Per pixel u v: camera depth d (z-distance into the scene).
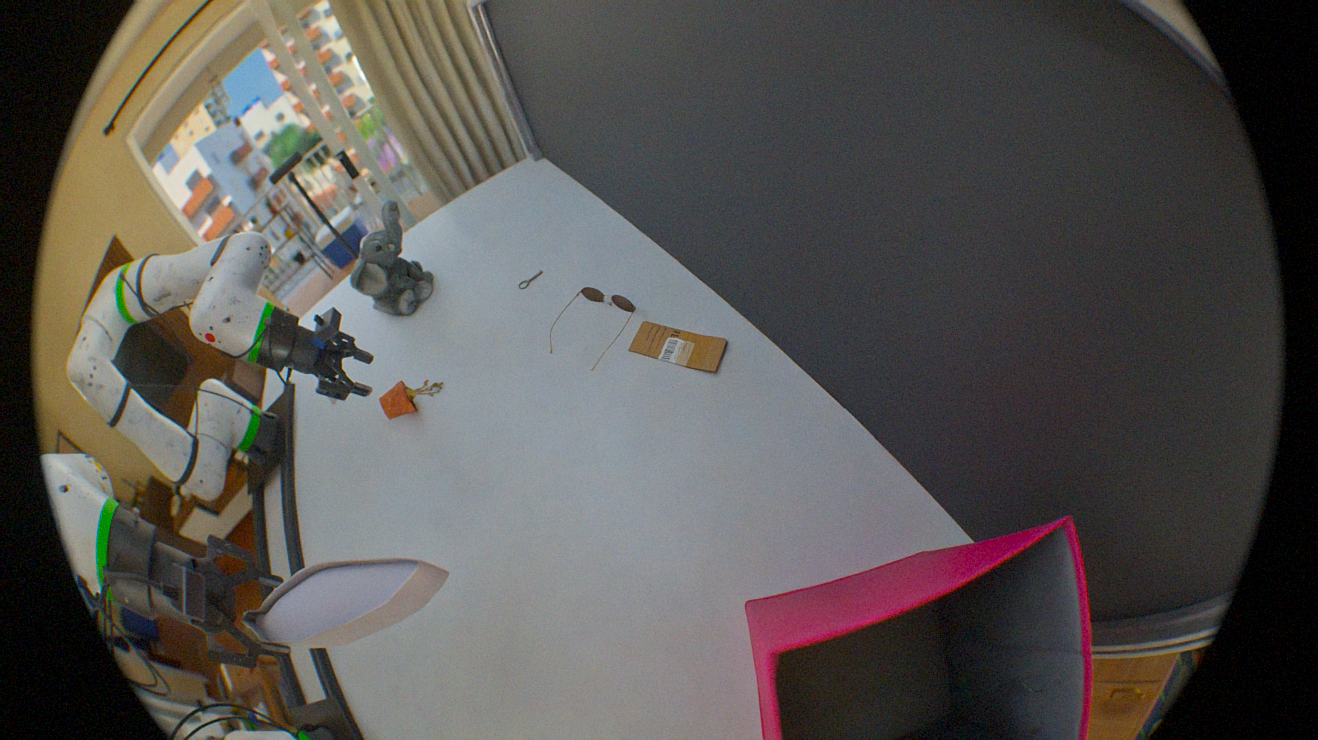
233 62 0.993
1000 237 0.192
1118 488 0.138
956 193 0.208
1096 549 0.162
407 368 0.714
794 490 0.472
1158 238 0.071
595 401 0.601
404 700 0.331
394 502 0.541
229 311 0.292
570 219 0.899
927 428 0.374
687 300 0.688
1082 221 0.124
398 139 1.250
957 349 0.283
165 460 0.253
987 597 0.236
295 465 0.614
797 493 0.469
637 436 0.556
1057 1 0.053
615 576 0.444
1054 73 0.089
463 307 0.786
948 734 0.182
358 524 0.521
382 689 0.337
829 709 0.286
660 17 0.330
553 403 0.610
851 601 0.235
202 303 0.251
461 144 1.442
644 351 0.634
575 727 0.321
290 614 0.182
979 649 0.223
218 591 0.123
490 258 0.871
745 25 0.260
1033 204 0.154
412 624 0.414
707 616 0.398
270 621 0.168
